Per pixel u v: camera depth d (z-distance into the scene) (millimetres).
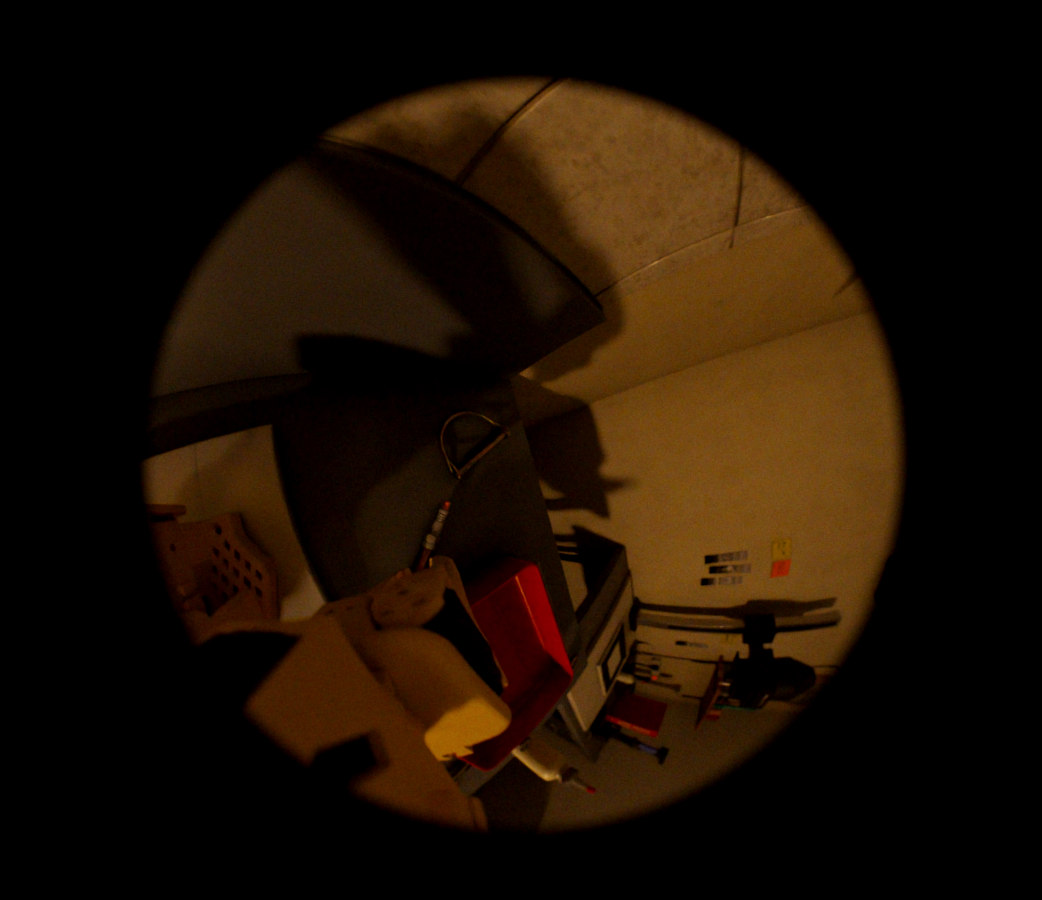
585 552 909
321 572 89
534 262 91
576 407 773
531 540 247
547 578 252
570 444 868
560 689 163
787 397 283
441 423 193
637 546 720
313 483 101
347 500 118
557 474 946
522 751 96
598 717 391
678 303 169
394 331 114
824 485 210
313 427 106
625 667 598
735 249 69
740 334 253
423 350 150
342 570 101
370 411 143
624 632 603
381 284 72
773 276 79
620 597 613
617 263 108
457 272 85
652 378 554
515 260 87
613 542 797
